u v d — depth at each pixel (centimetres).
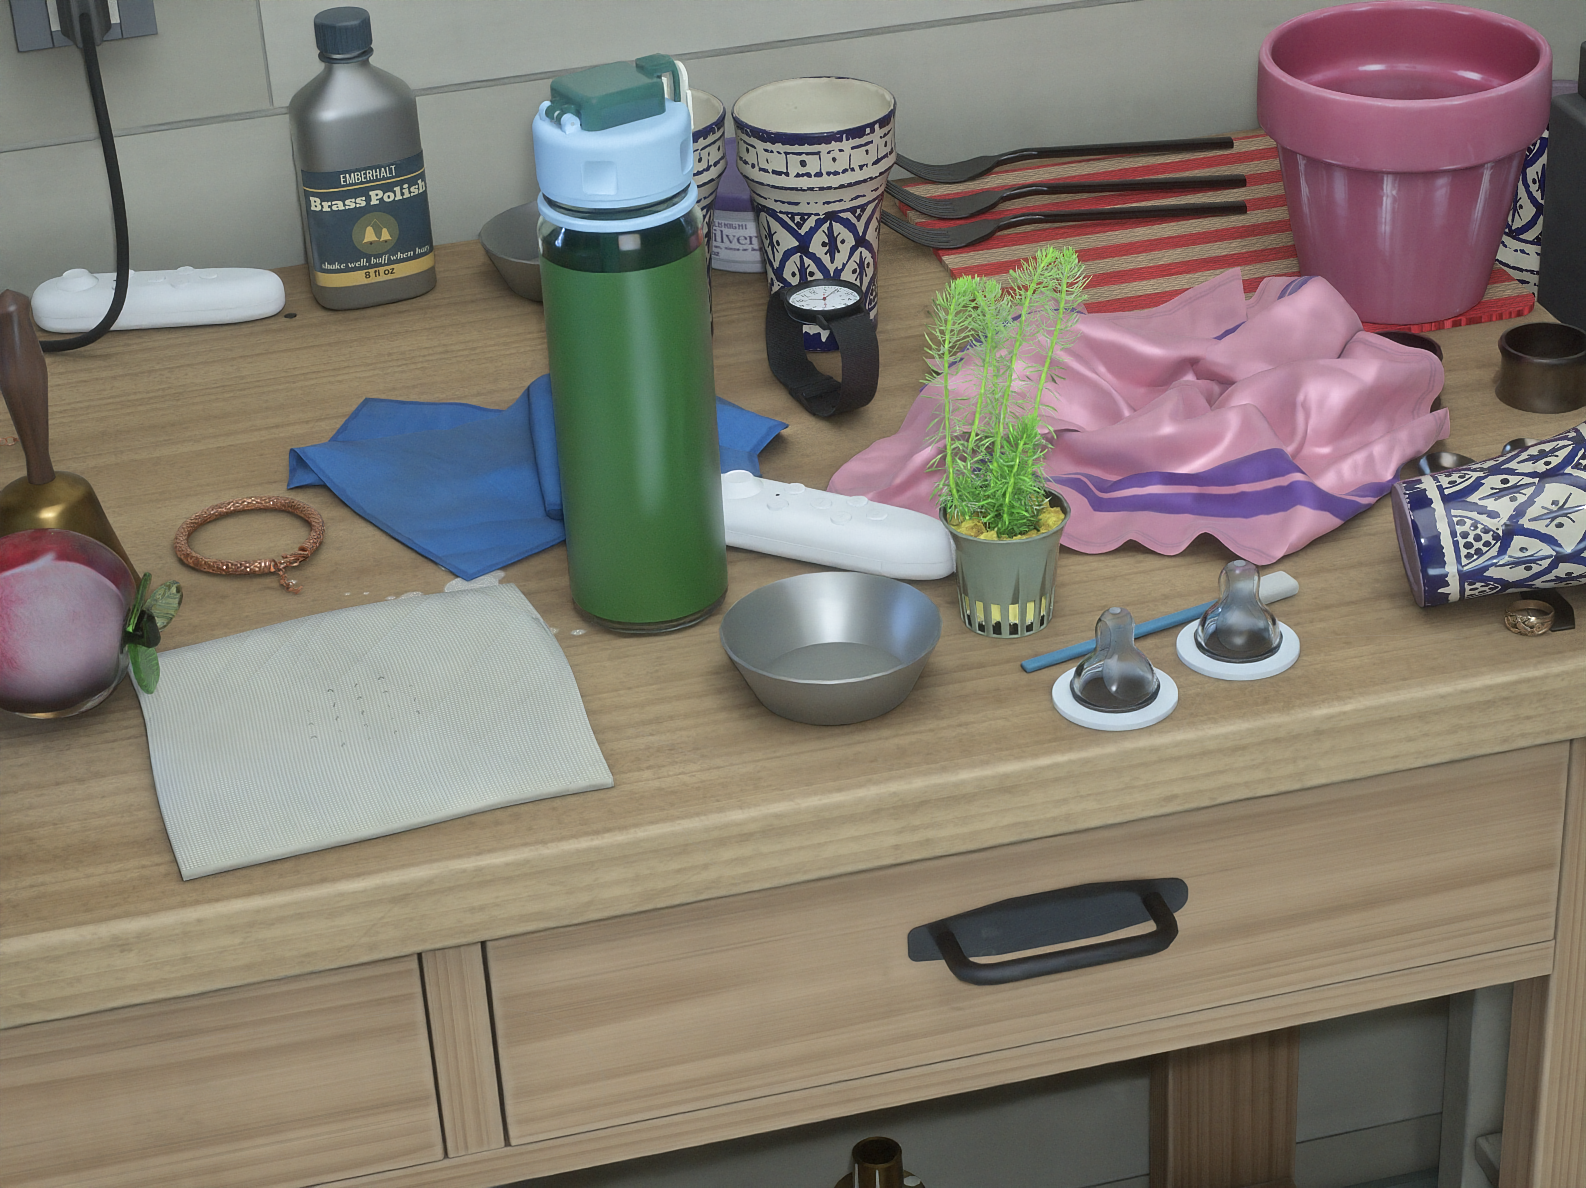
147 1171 126.7
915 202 170.0
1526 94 149.0
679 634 133.4
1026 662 129.4
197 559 140.1
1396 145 148.1
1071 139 180.4
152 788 124.8
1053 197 171.9
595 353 126.9
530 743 125.4
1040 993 133.7
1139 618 132.6
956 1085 135.2
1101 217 167.4
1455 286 154.5
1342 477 141.2
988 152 179.5
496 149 172.1
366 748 125.7
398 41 168.0
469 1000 126.9
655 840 120.7
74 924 116.9
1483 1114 210.3
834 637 131.6
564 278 126.0
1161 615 132.8
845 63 174.8
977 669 129.7
